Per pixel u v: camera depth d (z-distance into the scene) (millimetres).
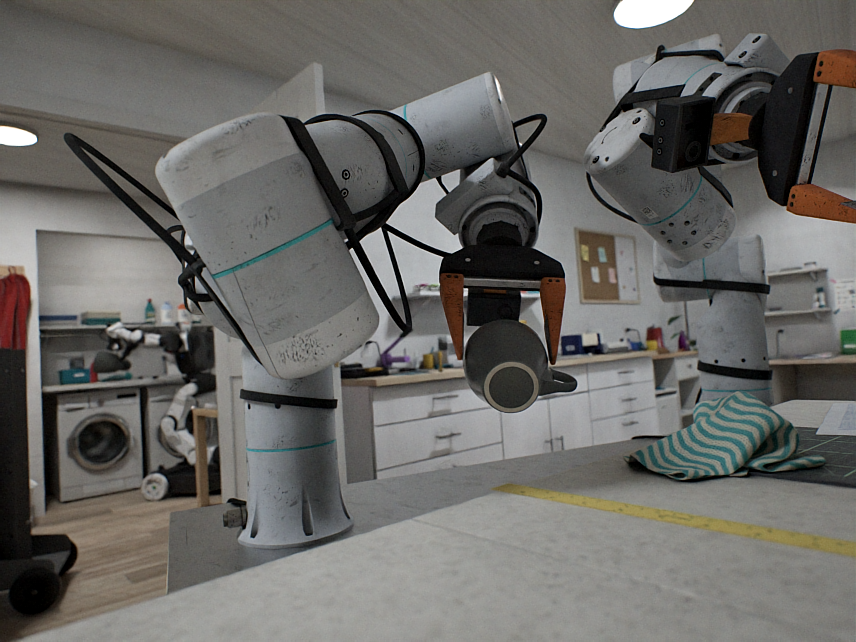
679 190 725
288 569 287
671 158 574
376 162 497
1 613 2486
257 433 763
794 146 536
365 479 2502
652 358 4227
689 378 4640
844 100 3734
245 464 2448
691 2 2465
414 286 3284
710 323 1146
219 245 389
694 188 731
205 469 3263
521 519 344
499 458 2939
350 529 791
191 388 4615
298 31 2534
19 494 2759
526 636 206
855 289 4455
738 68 606
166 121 2557
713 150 626
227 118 2759
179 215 399
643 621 211
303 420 762
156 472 4485
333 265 413
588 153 757
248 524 764
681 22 2669
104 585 2733
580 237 4593
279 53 2705
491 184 671
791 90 524
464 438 2791
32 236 4274
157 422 5027
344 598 248
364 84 3071
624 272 4985
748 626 202
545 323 580
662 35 2774
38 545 2863
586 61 2982
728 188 5145
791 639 192
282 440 754
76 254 5303
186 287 530
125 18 2358
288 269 394
